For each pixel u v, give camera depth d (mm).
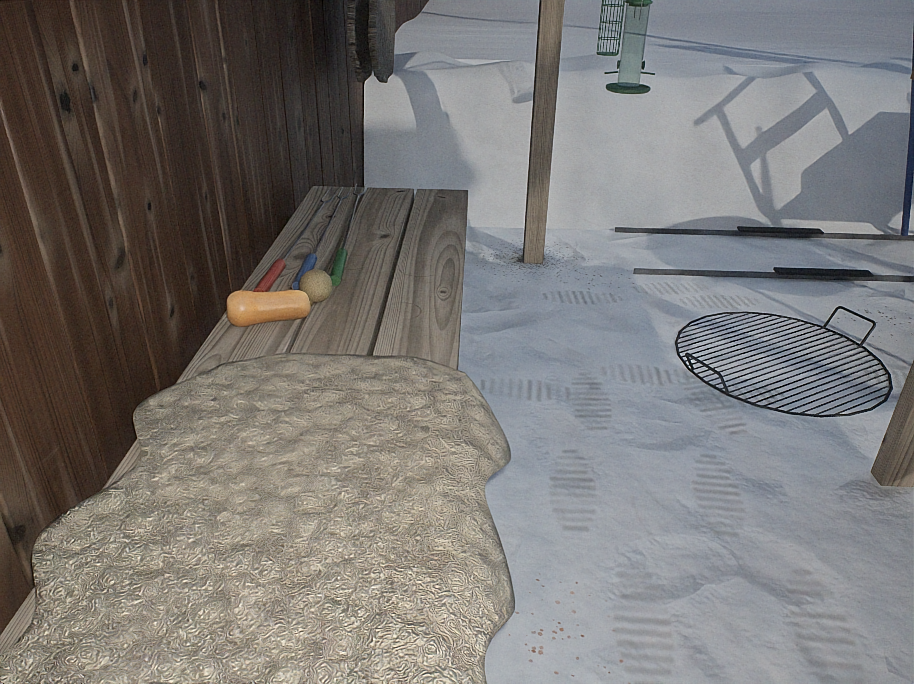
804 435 1653
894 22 5373
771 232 2750
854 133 2738
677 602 1229
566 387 1818
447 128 2760
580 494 1467
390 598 650
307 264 1312
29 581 742
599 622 1190
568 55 3211
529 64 2740
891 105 2731
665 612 1211
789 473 1533
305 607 641
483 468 840
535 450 1590
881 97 2725
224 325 1146
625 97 2728
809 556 1325
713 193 2800
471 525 746
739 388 1817
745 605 1225
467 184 2805
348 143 2481
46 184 744
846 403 1769
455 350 1087
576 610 1210
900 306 2253
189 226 1120
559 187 2803
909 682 1101
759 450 1601
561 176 2793
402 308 1208
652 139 2757
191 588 658
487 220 2824
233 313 1108
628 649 1147
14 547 718
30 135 715
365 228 1539
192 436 858
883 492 1485
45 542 705
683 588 1256
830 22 5148
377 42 1938
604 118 2735
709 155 2768
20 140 700
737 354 1967
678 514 1418
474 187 2809
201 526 728
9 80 681
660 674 1108
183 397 930
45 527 723
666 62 3070
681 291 2331
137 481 786
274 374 982
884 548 1346
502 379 1846
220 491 774
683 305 2238
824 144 2748
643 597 1238
